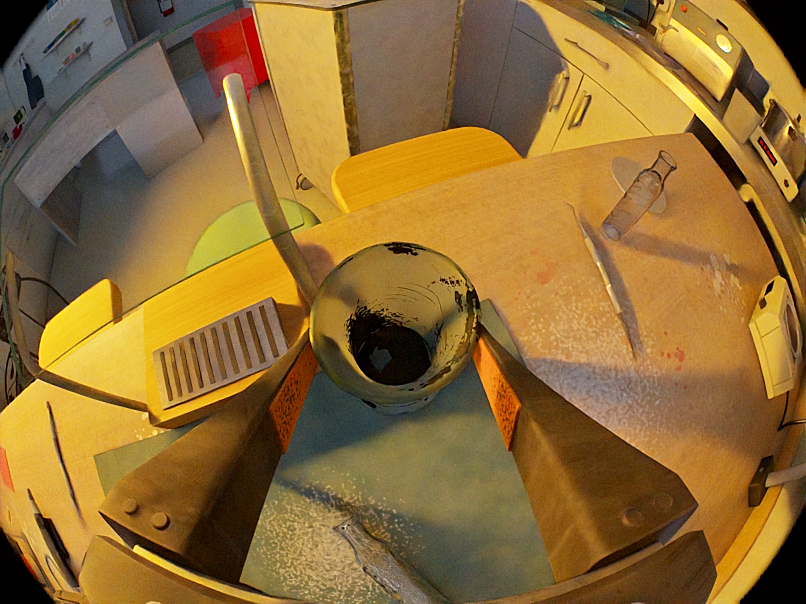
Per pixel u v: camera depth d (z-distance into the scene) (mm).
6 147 541
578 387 218
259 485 71
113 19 877
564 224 277
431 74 755
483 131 328
